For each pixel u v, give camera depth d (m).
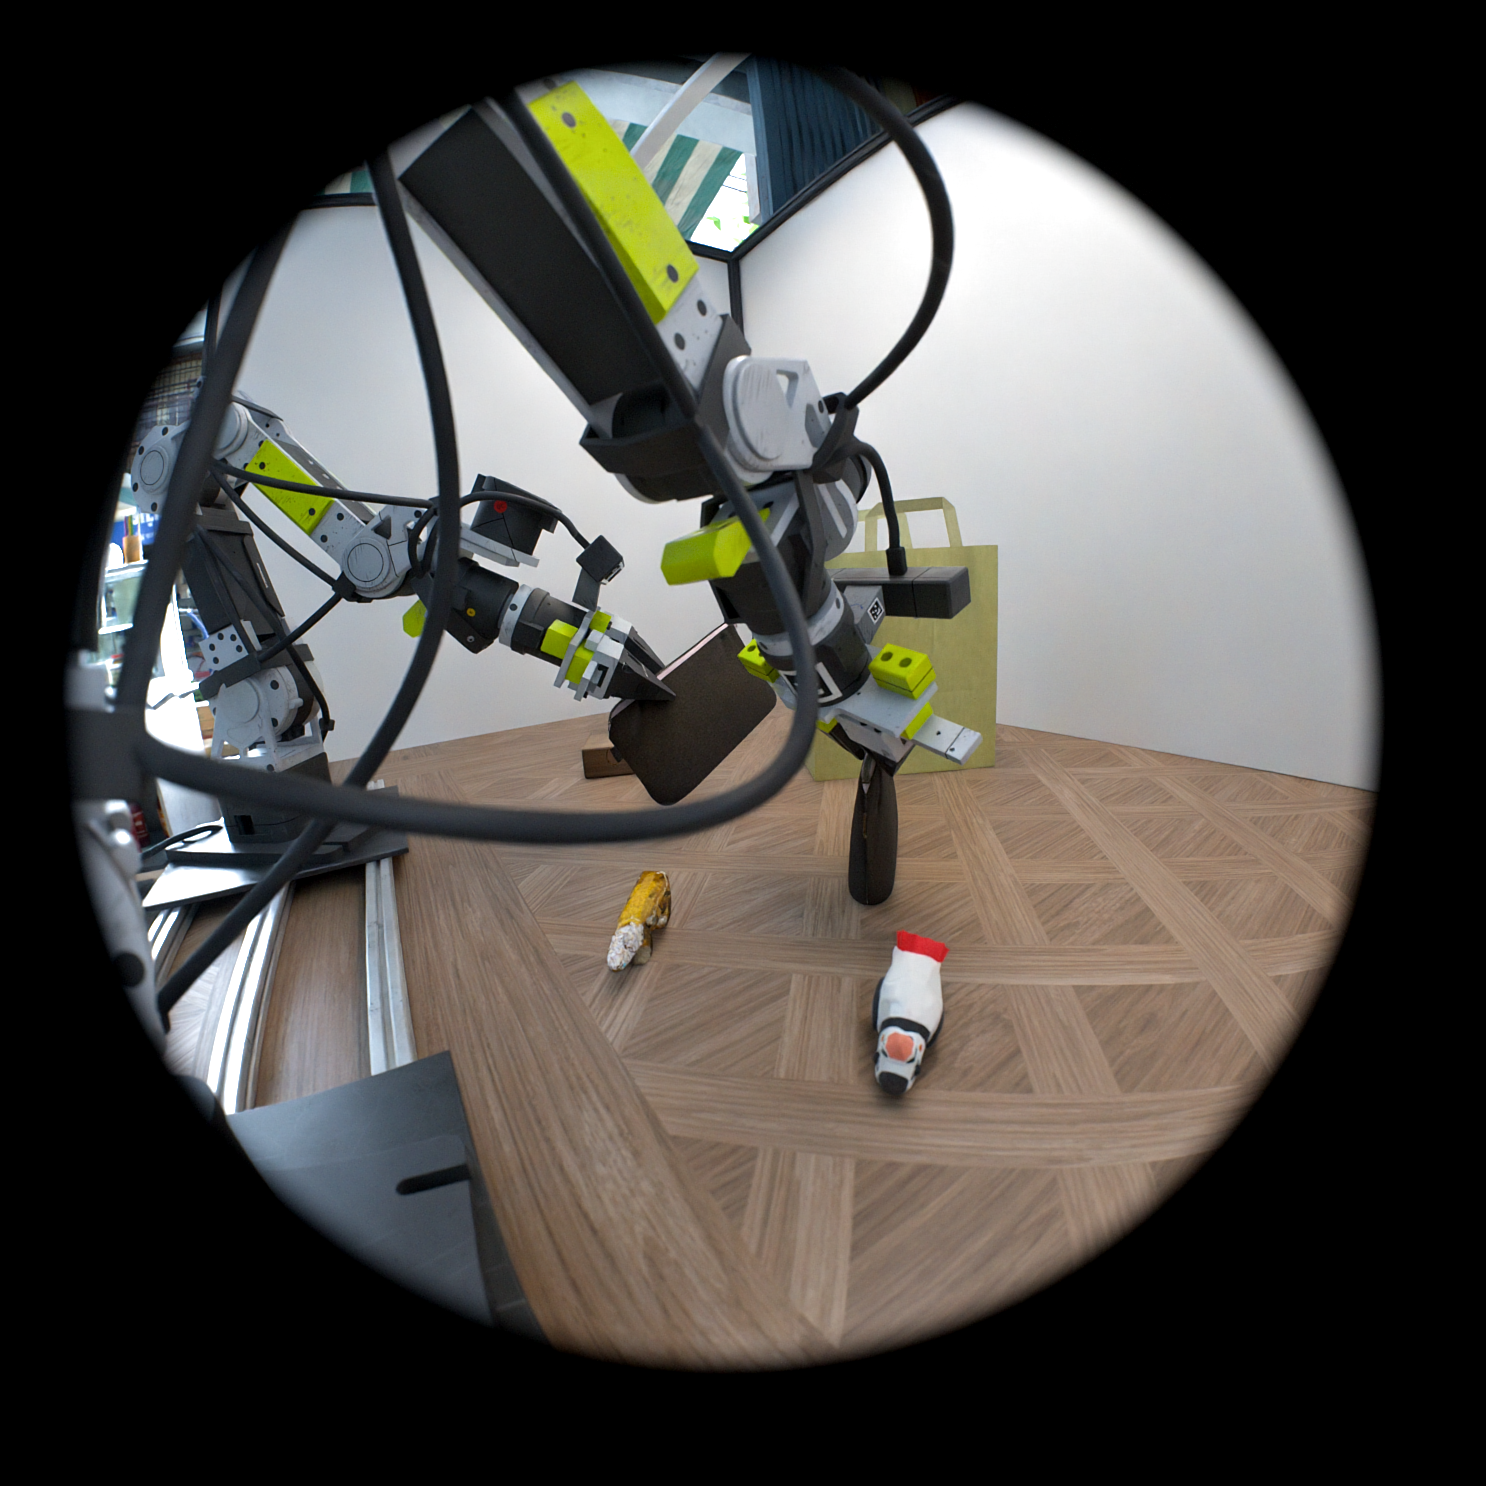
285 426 0.486
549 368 0.233
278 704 0.479
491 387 0.983
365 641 0.939
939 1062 0.261
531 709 1.108
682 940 0.381
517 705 1.093
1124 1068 0.238
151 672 0.089
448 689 1.023
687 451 0.225
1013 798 0.575
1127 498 0.653
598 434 0.261
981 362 0.777
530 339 0.221
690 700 0.545
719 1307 0.160
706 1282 0.170
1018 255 0.690
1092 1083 0.234
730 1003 0.317
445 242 0.188
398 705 0.189
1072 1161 0.198
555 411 1.050
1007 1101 0.233
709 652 0.582
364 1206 0.162
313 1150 0.193
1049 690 0.789
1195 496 0.587
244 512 0.426
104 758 0.081
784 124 1.081
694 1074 0.268
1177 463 0.596
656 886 0.389
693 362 0.218
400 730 0.191
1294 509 0.501
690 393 0.205
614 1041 0.292
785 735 0.894
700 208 2.279
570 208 0.149
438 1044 0.292
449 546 0.183
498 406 0.995
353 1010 0.319
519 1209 0.199
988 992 0.305
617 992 0.332
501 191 0.167
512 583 0.496
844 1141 0.224
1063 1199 0.182
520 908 0.434
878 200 0.851
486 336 0.963
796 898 0.422
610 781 0.730
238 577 0.438
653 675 0.520
